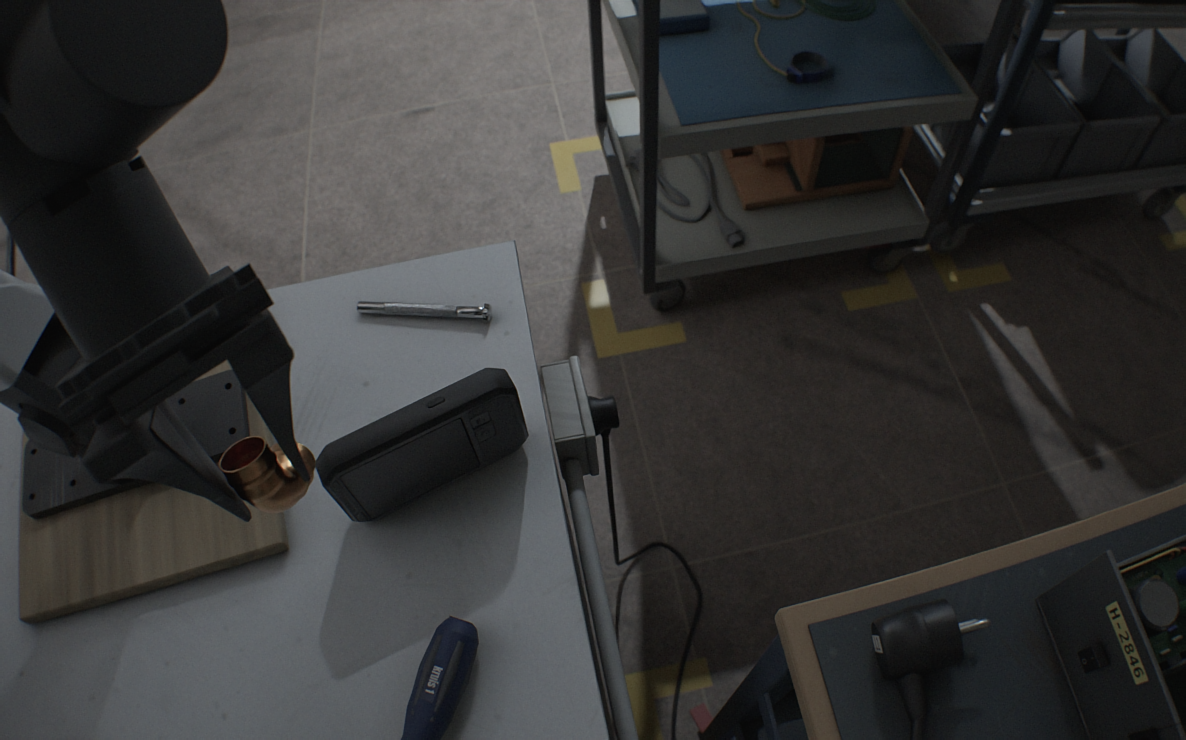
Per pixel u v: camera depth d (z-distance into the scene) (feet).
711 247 4.464
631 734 1.882
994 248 5.148
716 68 3.855
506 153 5.702
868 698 1.265
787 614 1.358
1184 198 5.423
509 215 5.373
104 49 0.581
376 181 5.598
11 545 1.686
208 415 1.791
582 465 2.365
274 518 1.685
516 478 1.785
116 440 0.740
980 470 4.285
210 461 1.070
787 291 4.979
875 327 4.821
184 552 1.639
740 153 4.850
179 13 0.646
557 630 1.599
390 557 1.688
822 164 4.704
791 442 4.421
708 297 4.966
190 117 6.141
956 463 4.315
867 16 4.114
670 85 3.786
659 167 4.811
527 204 5.423
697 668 3.771
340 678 1.543
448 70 6.266
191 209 5.542
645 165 3.687
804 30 4.034
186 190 5.657
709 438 4.449
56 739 1.437
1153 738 0.999
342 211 5.451
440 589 1.649
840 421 4.482
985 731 1.219
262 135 5.947
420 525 1.727
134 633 1.581
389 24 6.682
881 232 4.486
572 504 2.227
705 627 3.883
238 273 0.826
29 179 0.715
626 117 5.065
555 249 5.201
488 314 1.989
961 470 4.291
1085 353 4.681
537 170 5.597
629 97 5.173
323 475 1.510
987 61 3.522
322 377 1.938
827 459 4.359
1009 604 1.338
